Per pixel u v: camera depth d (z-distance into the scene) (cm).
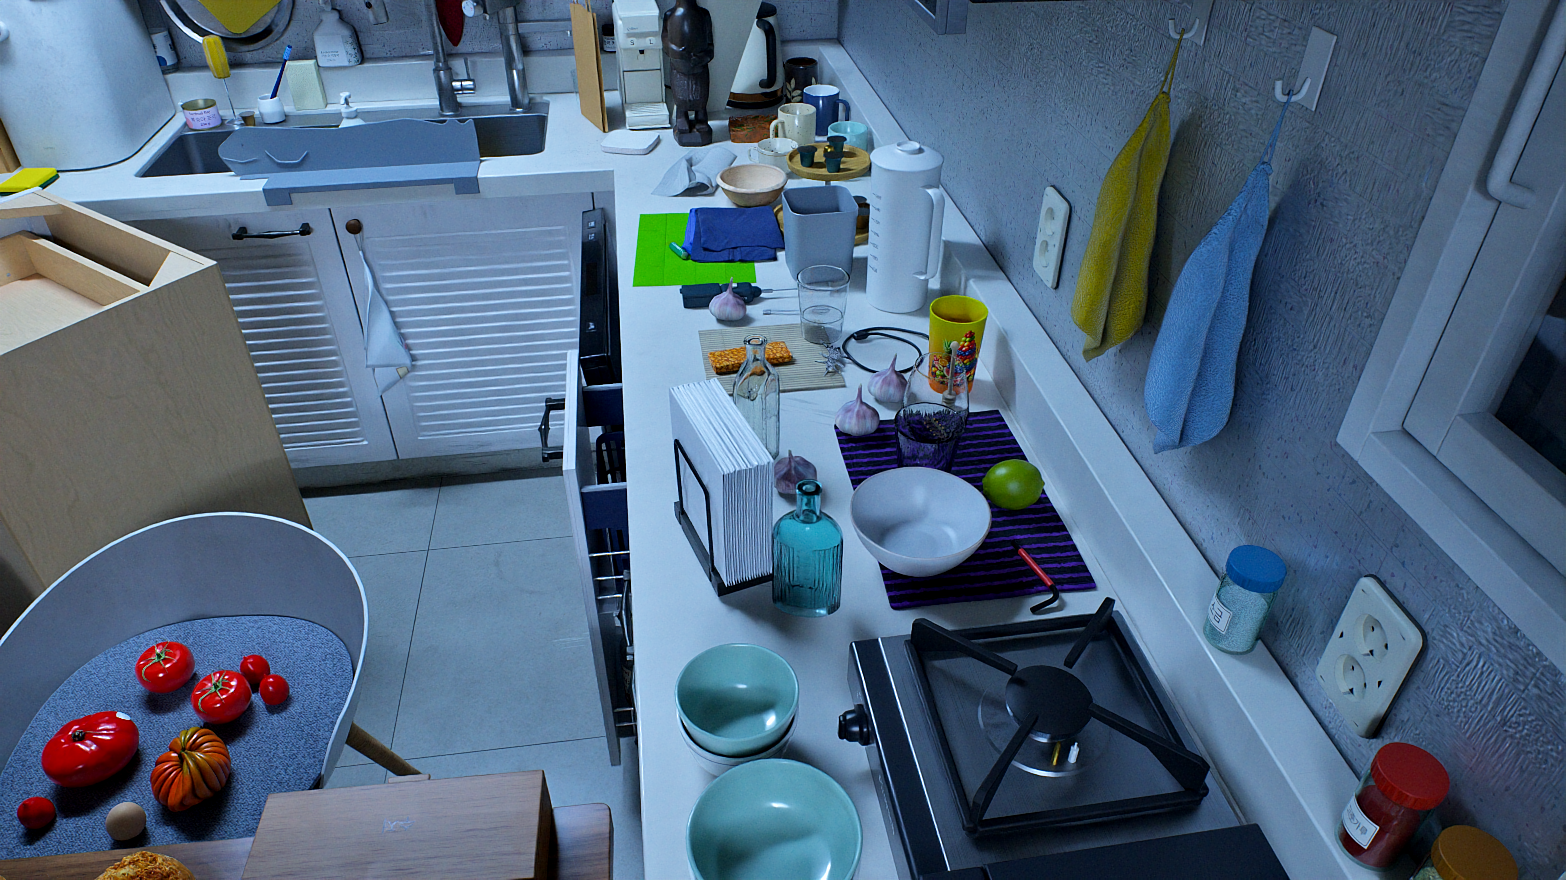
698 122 222.4
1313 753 84.9
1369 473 78.3
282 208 207.3
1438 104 68.6
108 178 209.1
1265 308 90.5
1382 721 79.3
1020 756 86.2
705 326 159.9
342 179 207.2
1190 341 92.1
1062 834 80.6
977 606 111.0
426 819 93.0
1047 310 140.4
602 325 173.4
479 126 243.7
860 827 79.8
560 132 230.7
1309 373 85.1
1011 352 138.6
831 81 244.5
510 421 249.2
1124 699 91.5
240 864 95.5
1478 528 68.9
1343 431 80.9
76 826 124.9
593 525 148.8
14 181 201.8
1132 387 117.3
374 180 206.8
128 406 162.0
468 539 242.4
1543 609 63.2
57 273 191.3
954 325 136.2
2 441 147.4
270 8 234.5
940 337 138.5
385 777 188.8
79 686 142.8
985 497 125.5
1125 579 109.8
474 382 241.0
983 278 154.1
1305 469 86.8
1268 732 86.6
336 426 242.5
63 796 128.3
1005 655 95.7
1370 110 75.2
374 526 246.0
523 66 240.5
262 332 225.0
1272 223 88.4
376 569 233.9
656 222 191.1
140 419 164.4
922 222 154.4
